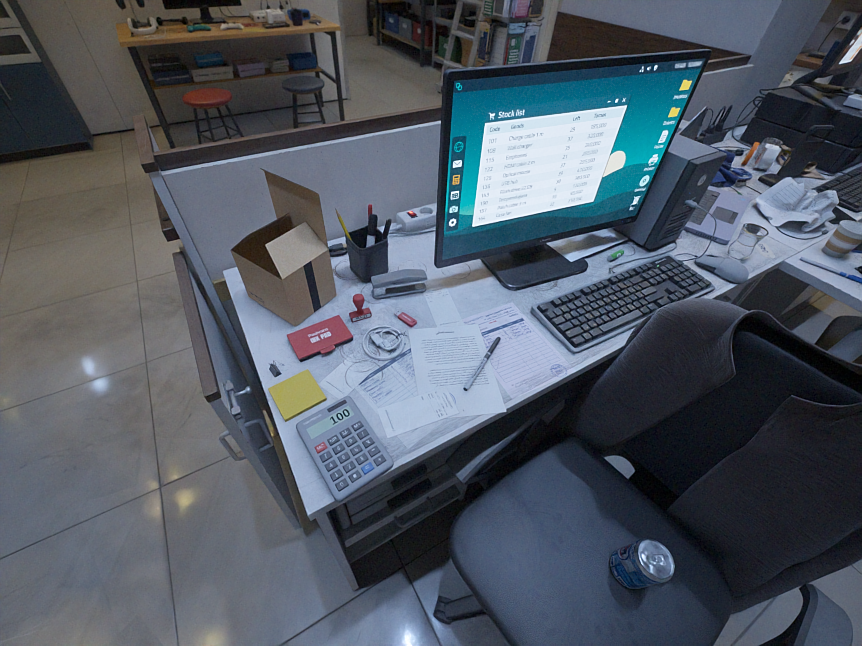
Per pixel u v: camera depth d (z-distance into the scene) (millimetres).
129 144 3151
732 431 667
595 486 911
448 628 1057
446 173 688
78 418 1459
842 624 580
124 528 1205
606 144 782
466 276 923
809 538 618
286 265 715
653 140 823
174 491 1285
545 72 635
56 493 1271
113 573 1123
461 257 836
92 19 2818
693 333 658
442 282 906
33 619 1046
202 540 1188
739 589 766
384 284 834
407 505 992
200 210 817
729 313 620
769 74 1598
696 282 907
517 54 2233
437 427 647
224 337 1077
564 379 732
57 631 1030
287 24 2953
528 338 790
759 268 976
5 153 2839
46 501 1253
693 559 814
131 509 1244
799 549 637
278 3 3278
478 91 613
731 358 604
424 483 983
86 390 1544
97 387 1555
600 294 860
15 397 1513
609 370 807
